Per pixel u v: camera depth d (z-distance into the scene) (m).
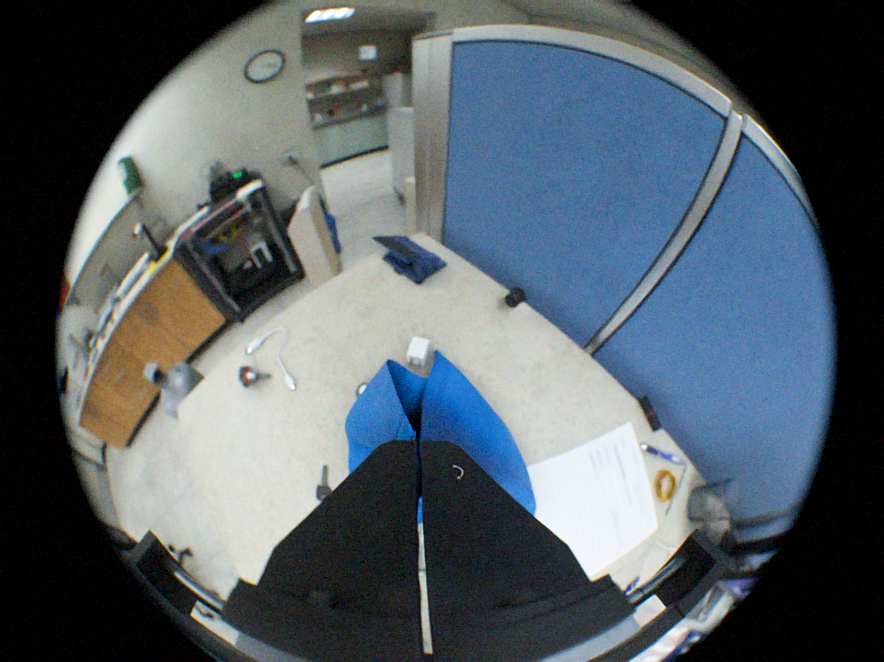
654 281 0.231
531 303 0.450
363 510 0.051
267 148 0.956
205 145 0.557
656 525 0.210
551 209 0.293
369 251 1.609
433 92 0.254
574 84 0.131
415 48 0.181
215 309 1.038
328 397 0.318
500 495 0.061
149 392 0.741
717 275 0.147
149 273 0.529
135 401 0.619
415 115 0.316
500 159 0.291
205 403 0.286
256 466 0.251
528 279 0.418
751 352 0.130
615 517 0.232
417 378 0.256
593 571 0.189
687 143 0.089
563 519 0.240
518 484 0.206
